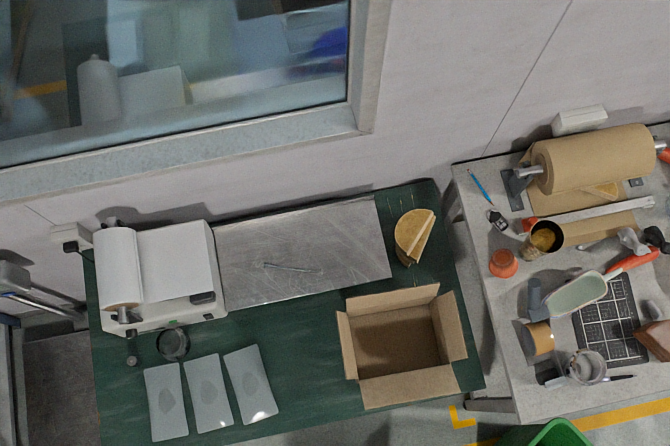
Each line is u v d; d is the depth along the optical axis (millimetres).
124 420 1667
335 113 1422
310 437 2318
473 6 1037
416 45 1120
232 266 1721
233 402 1680
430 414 2339
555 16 1121
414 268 1779
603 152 1540
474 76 1285
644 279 1667
